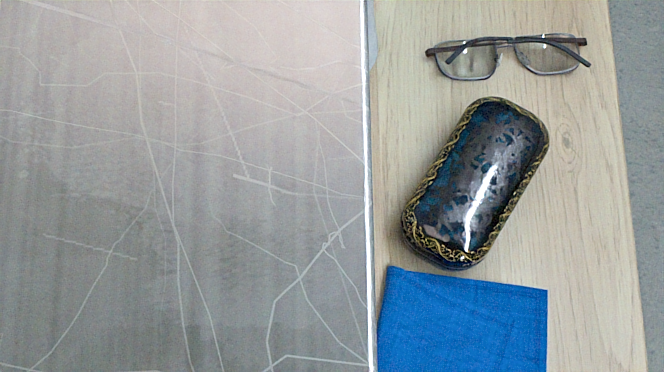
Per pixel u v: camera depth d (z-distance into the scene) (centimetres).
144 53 25.3
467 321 125.7
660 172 222.8
